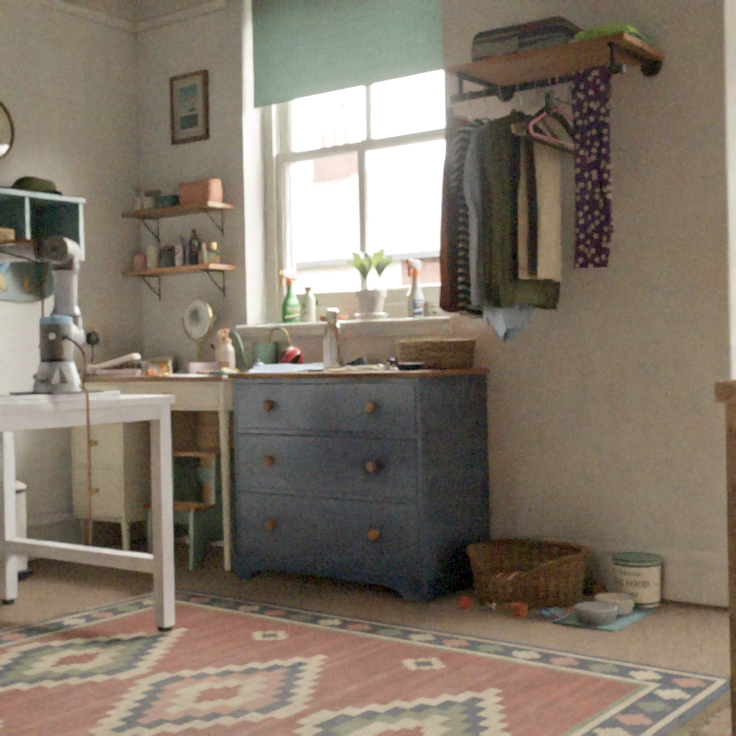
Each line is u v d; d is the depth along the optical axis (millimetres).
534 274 3483
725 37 3453
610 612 3246
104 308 4877
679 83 3539
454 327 4060
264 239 4764
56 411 2935
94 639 3197
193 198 4665
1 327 4448
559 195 3566
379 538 3711
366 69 4326
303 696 2623
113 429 4506
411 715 2469
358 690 2662
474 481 3874
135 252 5026
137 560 3323
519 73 3700
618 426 3685
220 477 4390
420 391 3605
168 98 4931
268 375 3975
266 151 4763
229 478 4164
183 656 2996
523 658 2909
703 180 3499
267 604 3604
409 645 3064
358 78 4350
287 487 3950
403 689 2664
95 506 4582
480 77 3743
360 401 3748
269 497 4002
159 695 2655
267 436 4002
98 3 4870
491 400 3973
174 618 3295
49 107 4651
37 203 4415
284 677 2780
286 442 3949
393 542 3677
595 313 3727
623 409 3673
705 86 3489
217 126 4755
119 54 4964
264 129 4768
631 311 3650
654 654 2941
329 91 4431
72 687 2736
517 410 3911
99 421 3067
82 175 4787
